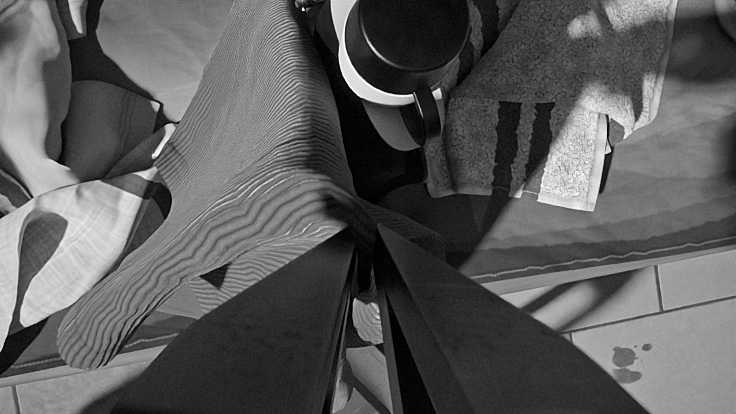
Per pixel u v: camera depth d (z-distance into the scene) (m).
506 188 0.371
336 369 0.092
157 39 0.349
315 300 0.075
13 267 0.302
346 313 0.105
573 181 0.360
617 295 1.476
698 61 0.404
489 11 0.352
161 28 0.349
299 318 0.069
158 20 0.349
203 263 0.142
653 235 0.399
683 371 1.505
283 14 0.228
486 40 0.357
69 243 0.320
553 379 0.058
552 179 0.362
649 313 1.490
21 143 0.289
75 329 0.177
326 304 0.075
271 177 0.124
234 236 0.132
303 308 0.072
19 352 0.338
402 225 0.318
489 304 0.077
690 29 0.403
